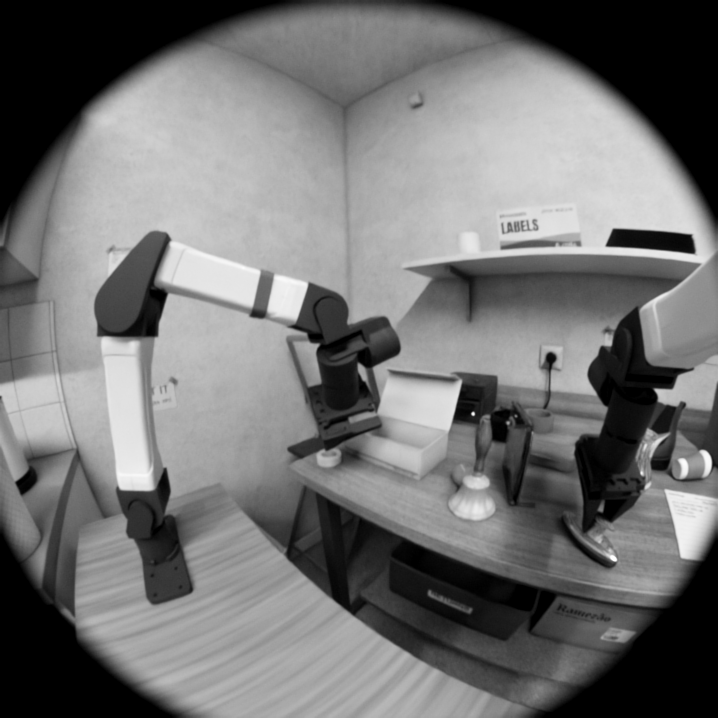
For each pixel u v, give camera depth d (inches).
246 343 36.79
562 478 16.00
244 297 11.03
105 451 21.92
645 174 13.98
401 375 26.98
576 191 22.10
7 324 10.91
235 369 35.86
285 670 5.92
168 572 9.63
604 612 12.51
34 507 8.20
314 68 28.77
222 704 3.69
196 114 21.61
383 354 14.71
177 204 24.94
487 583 29.00
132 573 8.90
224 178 28.83
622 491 7.41
